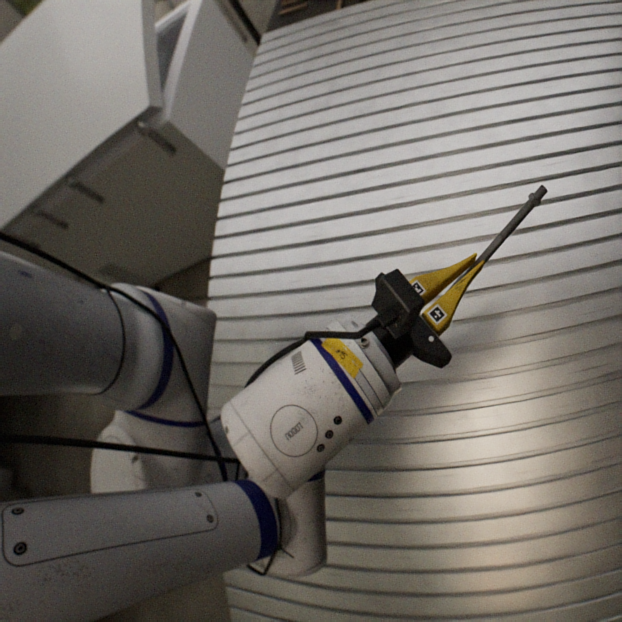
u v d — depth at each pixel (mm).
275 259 655
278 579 371
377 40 916
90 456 833
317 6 1906
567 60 877
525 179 737
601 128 788
